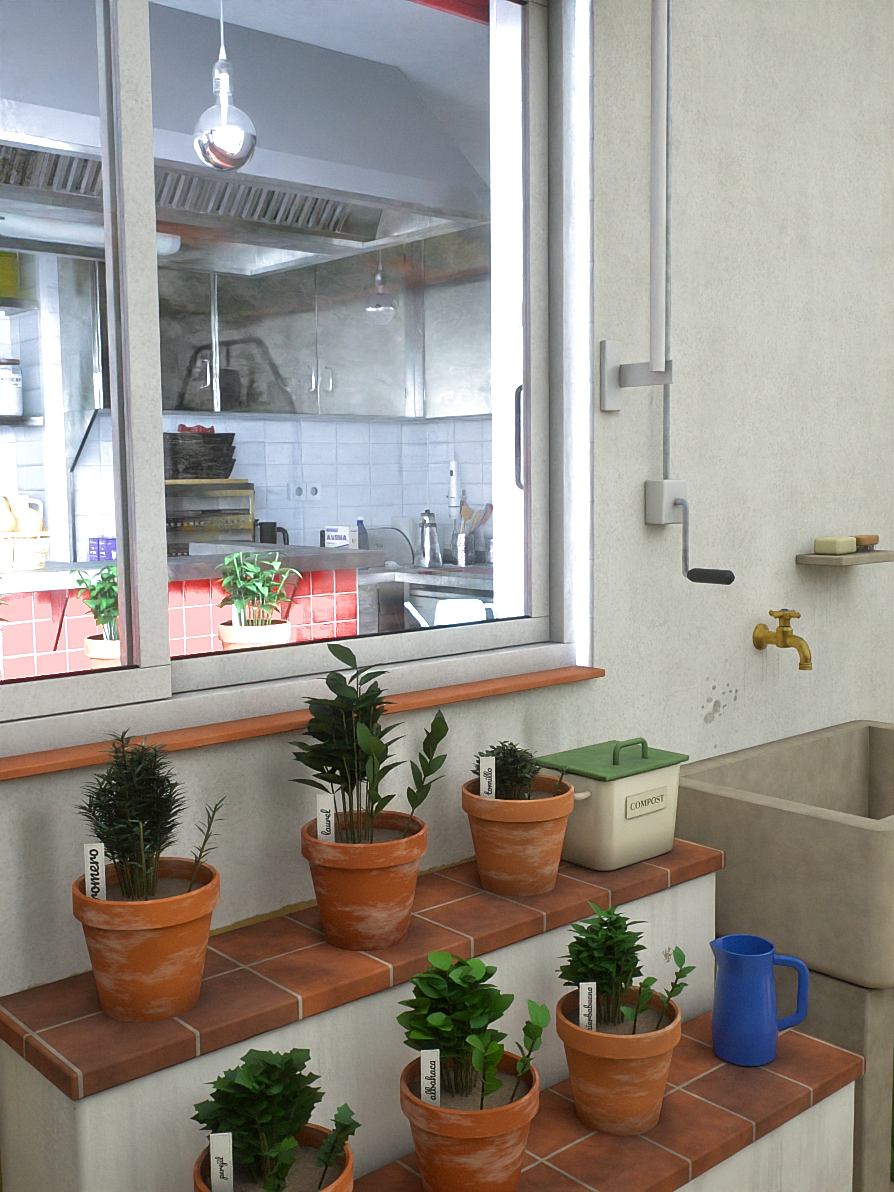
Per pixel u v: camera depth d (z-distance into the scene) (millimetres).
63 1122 1346
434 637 2011
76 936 1560
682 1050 1892
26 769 1469
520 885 1823
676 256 2244
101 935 1399
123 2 1560
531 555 2147
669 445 2221
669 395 2210
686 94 2232
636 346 2186
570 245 2112
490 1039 1533
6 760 1499
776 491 2496
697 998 2030
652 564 2254
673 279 2242
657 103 2002
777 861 2051
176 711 1672
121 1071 1333
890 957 1935
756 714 2501
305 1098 1340
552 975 1793
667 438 2216
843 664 2710
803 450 2552
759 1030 1828
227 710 1725
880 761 2672
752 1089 1770
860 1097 1980
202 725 1697
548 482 2161
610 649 2193
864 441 2710
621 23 2104
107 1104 1336
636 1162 1587
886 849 1911
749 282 2394
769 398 2460
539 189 2099
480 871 1864
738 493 2411
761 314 2426
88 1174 1327
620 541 2192
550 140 2105
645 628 2253
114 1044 1366
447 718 1948
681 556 2308
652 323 2040
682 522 2203
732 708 2446
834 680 2690
